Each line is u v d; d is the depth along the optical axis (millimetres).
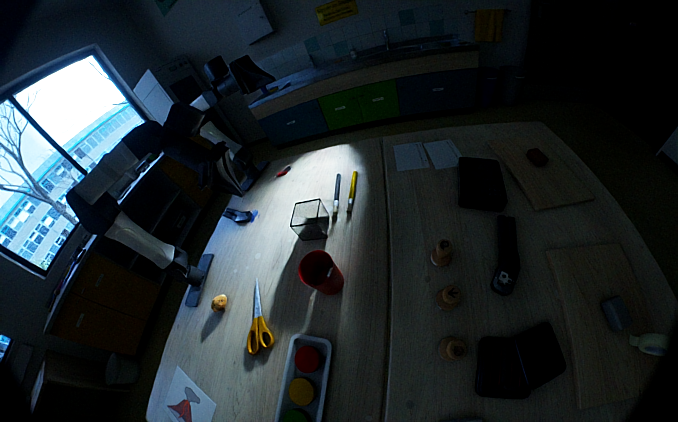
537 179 349
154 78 1337
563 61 926
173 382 329
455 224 389
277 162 863
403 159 581
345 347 311
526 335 192
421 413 198
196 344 397
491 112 1483
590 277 182
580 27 612
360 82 1530
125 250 1411
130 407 700
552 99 1260
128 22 1126
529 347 178
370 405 231
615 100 879
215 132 679
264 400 275
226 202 2016
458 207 411
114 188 1353
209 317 444
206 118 660
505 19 999
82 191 217
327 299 387
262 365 326
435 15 1199
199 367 350
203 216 1988
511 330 220
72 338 542
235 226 664
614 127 754
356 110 1766
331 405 246
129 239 333
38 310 510
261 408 264
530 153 381
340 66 1716
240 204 748
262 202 697
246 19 1327
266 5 1297
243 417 255
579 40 696
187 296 509
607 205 226
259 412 259
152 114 1708
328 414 236
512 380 168
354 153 694
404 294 340
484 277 297
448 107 1540
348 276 406
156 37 1432
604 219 218
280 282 452
